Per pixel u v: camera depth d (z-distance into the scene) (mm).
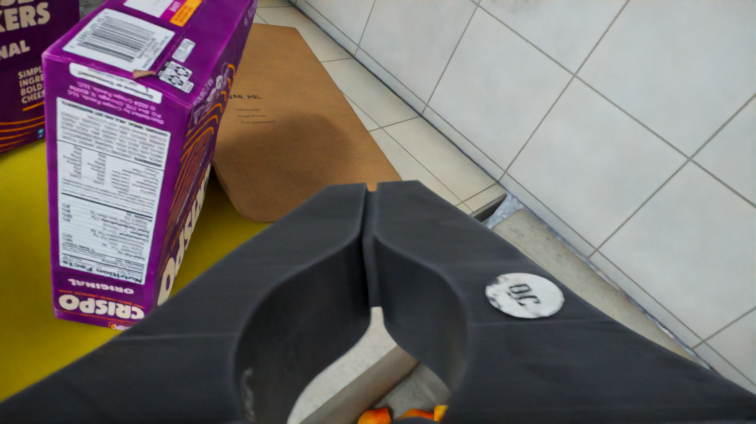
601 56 544
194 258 416
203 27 268
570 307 60
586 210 611
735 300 534
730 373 561
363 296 87
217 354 58
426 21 674
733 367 557
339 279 79
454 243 76
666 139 528
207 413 50
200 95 234
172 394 53
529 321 59
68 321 343
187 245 398
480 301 63
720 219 519
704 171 514
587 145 585
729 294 536
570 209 624
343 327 84
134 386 55
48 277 359
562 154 608
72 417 51
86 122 228
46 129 231
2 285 343
